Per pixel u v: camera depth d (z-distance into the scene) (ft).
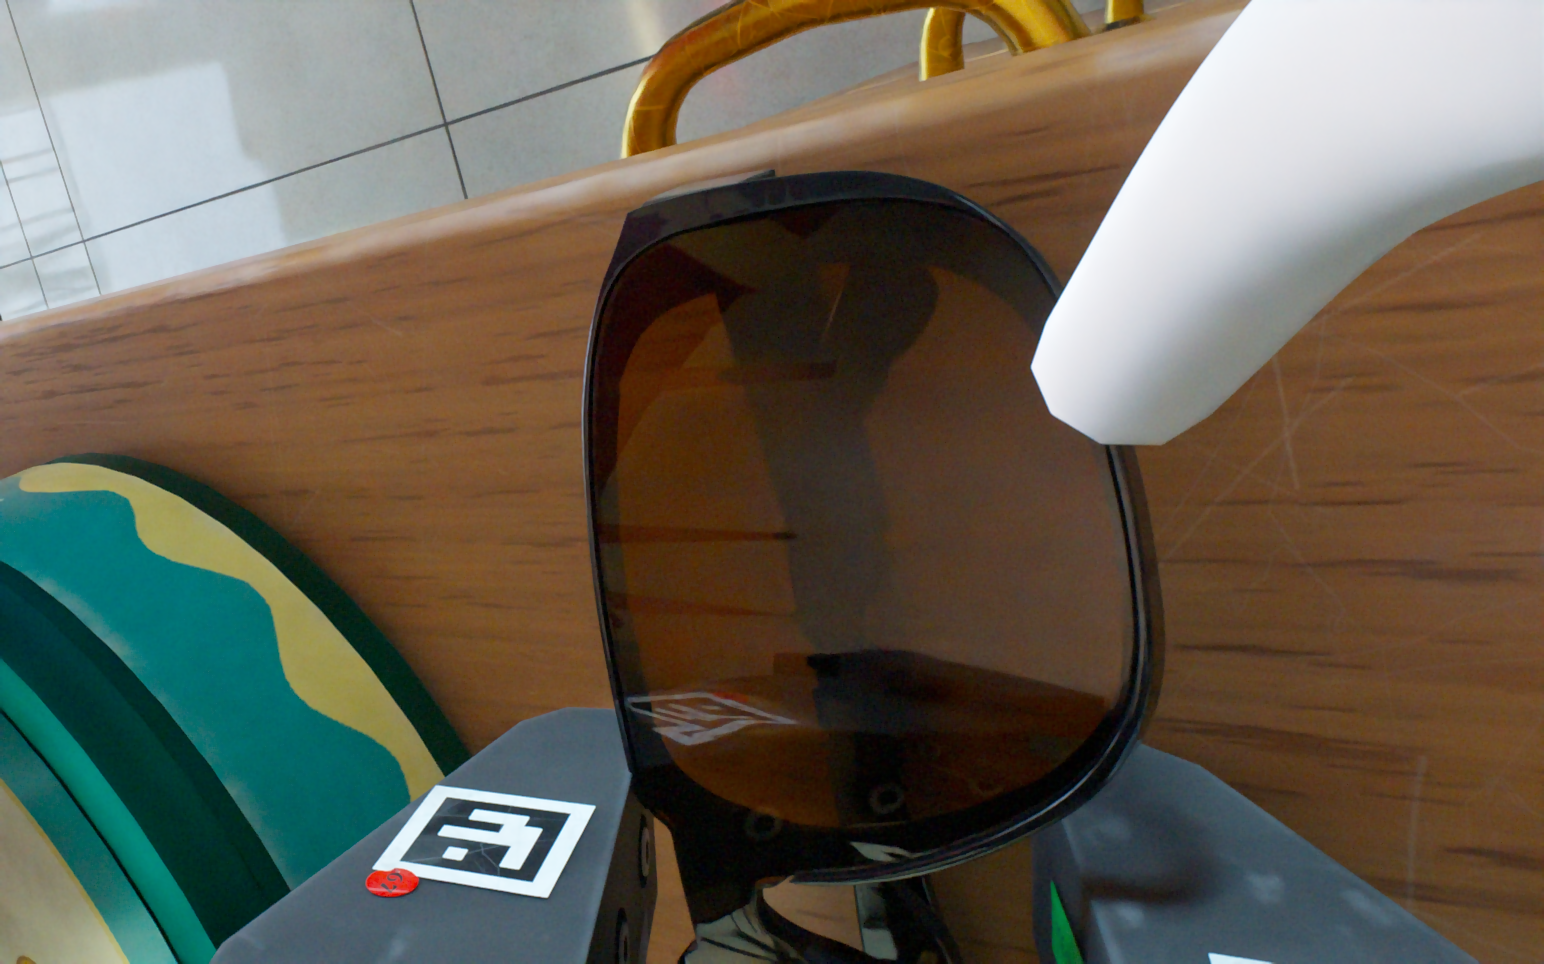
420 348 0.692
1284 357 0.427
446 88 3.911
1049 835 0.469
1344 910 0.384
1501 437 0.394
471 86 3.846
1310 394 0.425
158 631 0.725
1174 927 0.383
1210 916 0.387
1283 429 0.433
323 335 0.741
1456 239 0.388
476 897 0.435
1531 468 0.392
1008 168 0.467
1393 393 0.409
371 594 0.779
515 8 3.662
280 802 0.679
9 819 0.714
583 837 0.463
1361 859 0.455
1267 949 0.370
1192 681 0.476
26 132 5.497
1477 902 0.435
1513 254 0.380
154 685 0.698
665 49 0.879
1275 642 0.453
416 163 4.079
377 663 0.754
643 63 3.442
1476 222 0.384
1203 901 0.394
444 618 0.742
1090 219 0.454
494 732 0.741
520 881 0.439
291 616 0.756
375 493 0.750
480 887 0.440
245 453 0.823
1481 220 0.383
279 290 0.755
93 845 0.652
